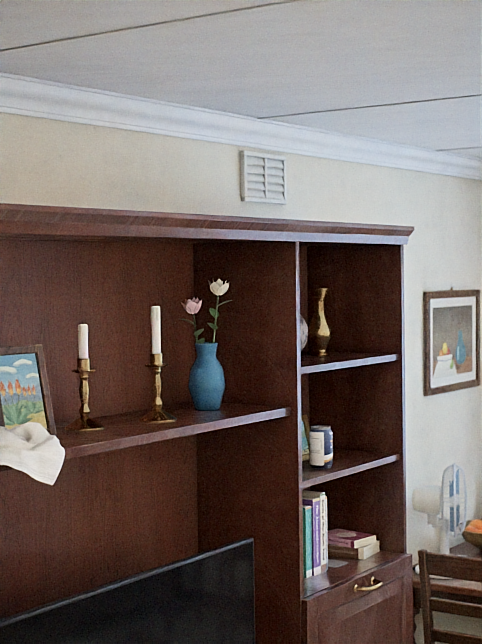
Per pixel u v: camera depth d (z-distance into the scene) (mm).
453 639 4028
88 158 2974
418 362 4502
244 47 2397
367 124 3664
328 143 3865
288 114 3409
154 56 2479
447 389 4674
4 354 2506
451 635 4029
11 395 2508
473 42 2379
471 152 4564
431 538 4609
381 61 2579
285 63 2586
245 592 2998
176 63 2565
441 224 4657
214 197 3415
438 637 4061
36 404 2553
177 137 3270
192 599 2815
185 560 2796
